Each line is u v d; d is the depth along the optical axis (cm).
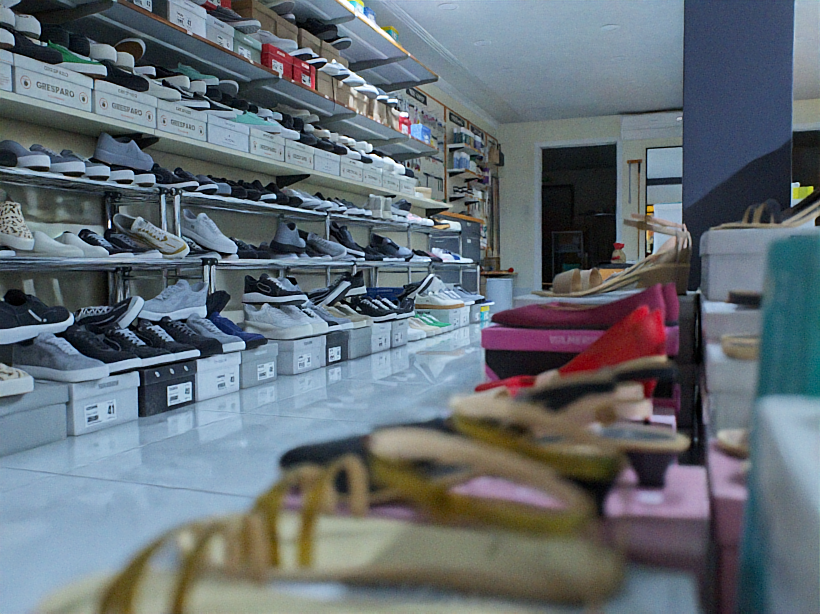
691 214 207.2
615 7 574.8
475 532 41.5
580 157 1366.3
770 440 25.9
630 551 43.0
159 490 125.4
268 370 243.6
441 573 36.8
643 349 84.4
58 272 255.6
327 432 168.5
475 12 583.1
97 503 118.7
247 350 231.1
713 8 202.3
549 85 820.5
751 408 71.7
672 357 102.6
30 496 122.7
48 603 33.4
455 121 848.6
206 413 192.1
